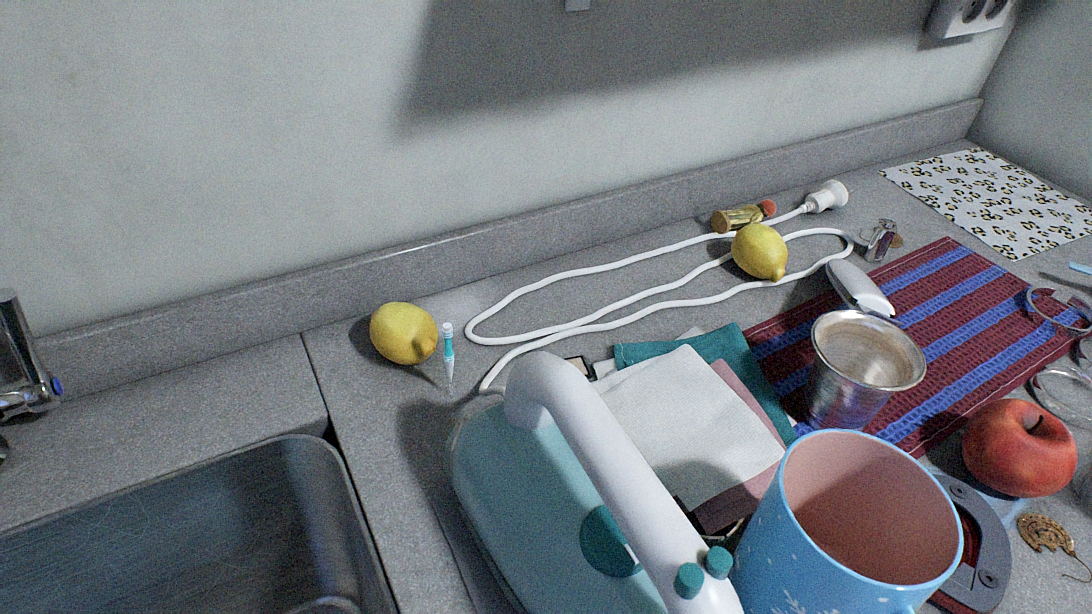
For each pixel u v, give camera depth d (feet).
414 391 1.770
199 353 1.780
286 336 1.892
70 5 1.231
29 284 1.498
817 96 2.500
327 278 1.837
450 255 2.011
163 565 1.682
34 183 1.380
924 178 2.844
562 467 1.301
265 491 1.713
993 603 1.365
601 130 2.067
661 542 0.972
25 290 1.502
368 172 1.751
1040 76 2.842
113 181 1.454
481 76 1.744
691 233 2.420
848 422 1.667
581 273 2.181
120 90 1.355
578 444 1.110
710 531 1.476
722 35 2.076
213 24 1.365
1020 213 2.669
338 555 1.944
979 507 1.539
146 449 1.582
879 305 1.803
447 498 1.523
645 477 1.043
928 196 2.719
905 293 2.215
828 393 1.647
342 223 1.807
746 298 2.156
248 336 1.825
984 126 3.103
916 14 2.495
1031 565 1.499
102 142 1.396
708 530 1.477
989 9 2.589
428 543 1.447
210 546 1.727
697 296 2.148
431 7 1.567
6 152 1.322
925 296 2.208
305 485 1.754
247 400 1.712
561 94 1.907
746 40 2.140
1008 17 2.819
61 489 1.490
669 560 0.956
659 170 2.313
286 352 1.848
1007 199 2.751
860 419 1.655
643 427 1.673
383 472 1.575
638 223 2.360
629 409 1.719
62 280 1.529
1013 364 1.985
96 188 1.445
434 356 1.872
